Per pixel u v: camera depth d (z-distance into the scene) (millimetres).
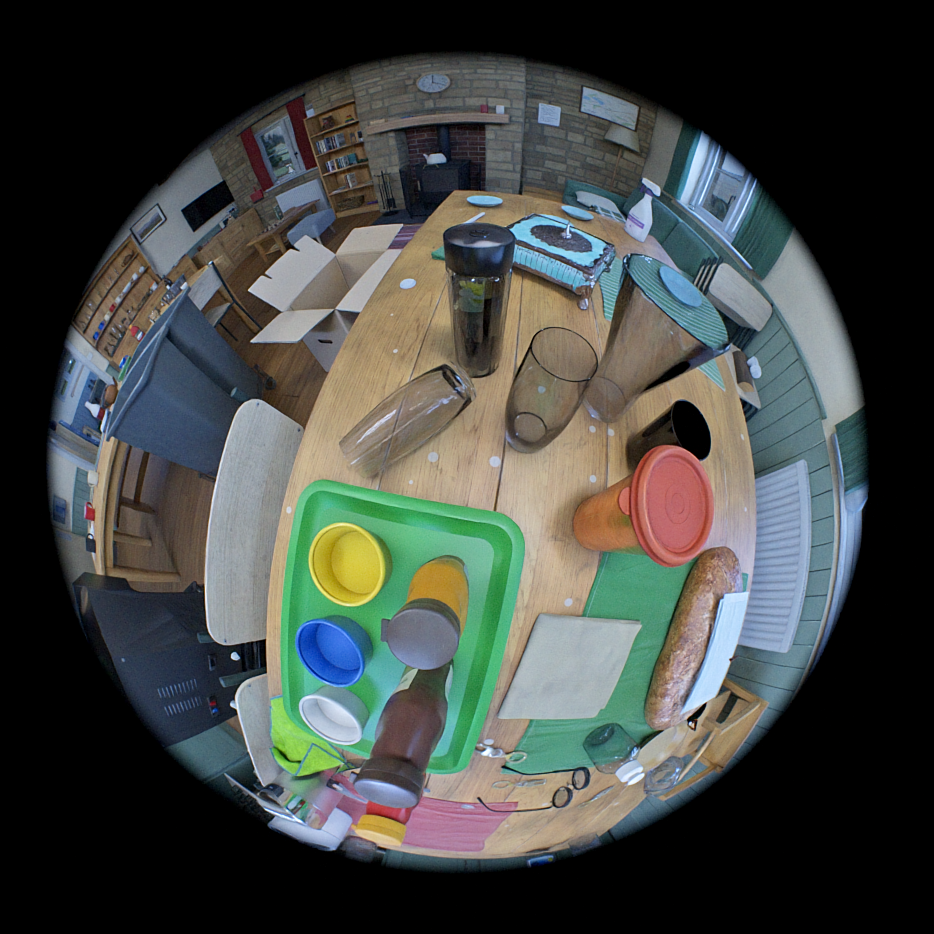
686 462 154
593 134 707
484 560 285
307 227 1513
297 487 321
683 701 143
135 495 903
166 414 493
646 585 263
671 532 141
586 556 283
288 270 792
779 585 311
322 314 764
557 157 1202
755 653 295
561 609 266
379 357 374
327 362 1179
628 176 1075
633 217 467
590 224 542
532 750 195
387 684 239
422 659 107
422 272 439
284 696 208
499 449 325
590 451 320
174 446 638
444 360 366
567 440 325
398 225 911
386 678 242
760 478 566
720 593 190
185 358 535
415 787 58
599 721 202
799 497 312
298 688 226
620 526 178
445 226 512
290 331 717
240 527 330
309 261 854
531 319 388
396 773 65
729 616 162
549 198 1612
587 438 325
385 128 818
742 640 386
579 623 250
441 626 112
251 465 358
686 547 136
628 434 324
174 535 1040
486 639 252
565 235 346
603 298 407
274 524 410
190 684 174
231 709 258
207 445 772
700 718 147
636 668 226
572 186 1285
